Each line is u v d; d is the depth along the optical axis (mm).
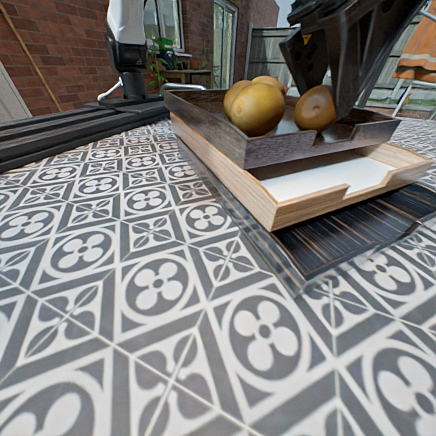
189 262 149
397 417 85
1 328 110
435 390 93
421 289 135
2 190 224
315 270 117
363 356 103
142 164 290
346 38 130
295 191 172
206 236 172
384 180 174
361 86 168
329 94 179
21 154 273
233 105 177
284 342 107
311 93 186
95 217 189
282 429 82
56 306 120
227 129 161
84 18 1843
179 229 178
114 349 103
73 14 1757
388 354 104
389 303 127
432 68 1624
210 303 124
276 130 229
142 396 89
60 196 217
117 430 80
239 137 147
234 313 119
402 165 212
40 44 1610
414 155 201
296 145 163
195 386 92
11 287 129
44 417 83
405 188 213
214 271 143
